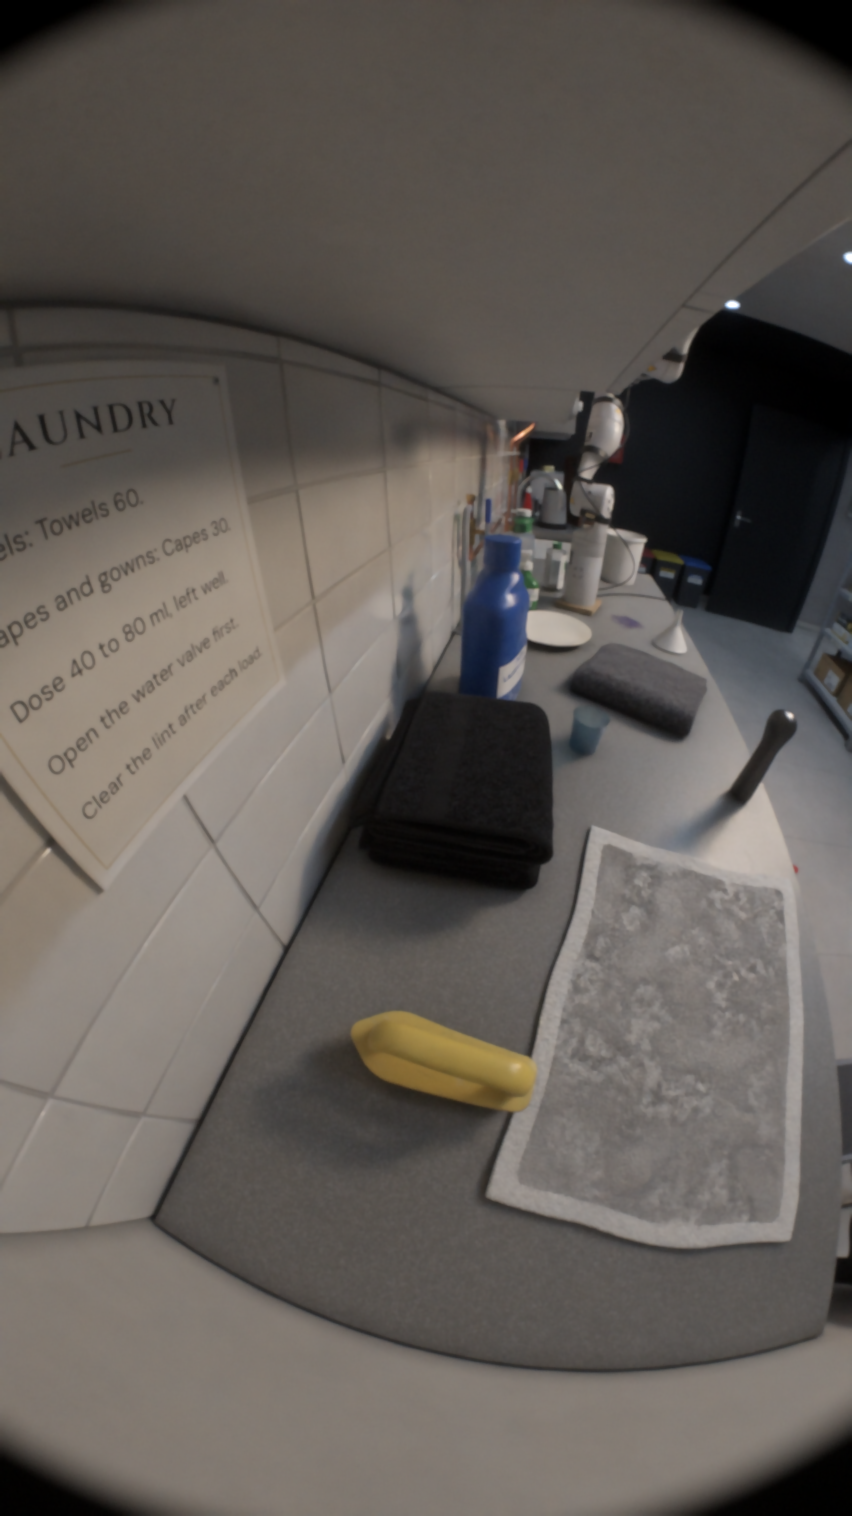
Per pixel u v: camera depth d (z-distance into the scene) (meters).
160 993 0.229
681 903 0.401
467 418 0.743
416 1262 0.177
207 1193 0.209
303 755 0.388
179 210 0.053
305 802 0.407
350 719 0.481
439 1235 0.194
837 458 1.989
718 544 3.281
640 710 0.658
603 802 0.534
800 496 2.381
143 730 0.196
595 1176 0.215
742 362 2.070
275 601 0.298
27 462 0.098
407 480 0.501
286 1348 0.092
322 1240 0.189
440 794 0.426
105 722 0.171
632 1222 0.178
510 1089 0.231
